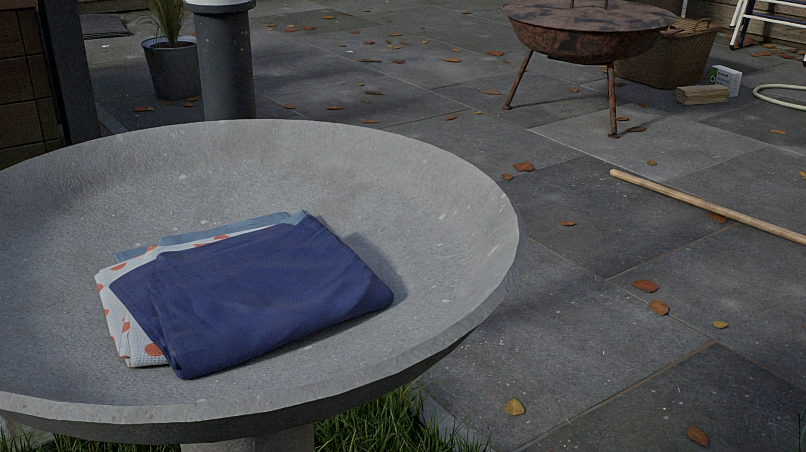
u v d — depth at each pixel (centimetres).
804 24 365.5
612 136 268.1
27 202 64.8
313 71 345.5
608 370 148.6
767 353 154.1
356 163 74.3
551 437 131.6
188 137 75.5
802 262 188.5
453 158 68.7
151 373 48.6
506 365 149.7
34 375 46.5
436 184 68.4
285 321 51.0
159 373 48.6
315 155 75.7
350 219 68.7
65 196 67.6
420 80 333.3
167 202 70.7
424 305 54.4
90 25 422.0
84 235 64.7
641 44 258.3
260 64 355.9
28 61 214.1
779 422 135.5
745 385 144.8
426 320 52.2
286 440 62.4
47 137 224.7
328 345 51.5
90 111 230.1
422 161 70.7
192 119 283.4
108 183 70.7
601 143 263.6
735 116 291.4
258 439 60.5
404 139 73.0
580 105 302.6
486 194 63.0
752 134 273.0
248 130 76.9
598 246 195.1
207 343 48.9
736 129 277.8
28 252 60.8
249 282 54.9
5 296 55.1
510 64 359.4
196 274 56.0
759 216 211.9
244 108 109.7
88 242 64.0
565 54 261.3
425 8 483.8
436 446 122.0
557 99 309.6
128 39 399.6
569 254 191.1
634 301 171.4
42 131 223.6
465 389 143.0
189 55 297.2
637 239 198.8
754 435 132.5
